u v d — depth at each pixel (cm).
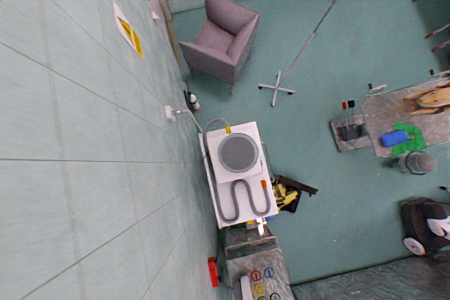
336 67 242.4
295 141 233.2
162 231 63.9
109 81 52.1
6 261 21.0
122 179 47.3
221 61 168.6
